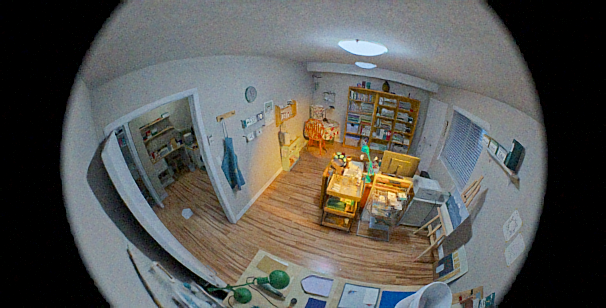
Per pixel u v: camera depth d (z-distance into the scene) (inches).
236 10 14.83
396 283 52.99
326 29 29.20
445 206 57.78
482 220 33.32
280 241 81.52
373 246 76.14
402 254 67.79
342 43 39.50
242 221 92.07
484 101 37.83
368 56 63.68
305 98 159.07
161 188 96.01
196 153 134.14
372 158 162.60
